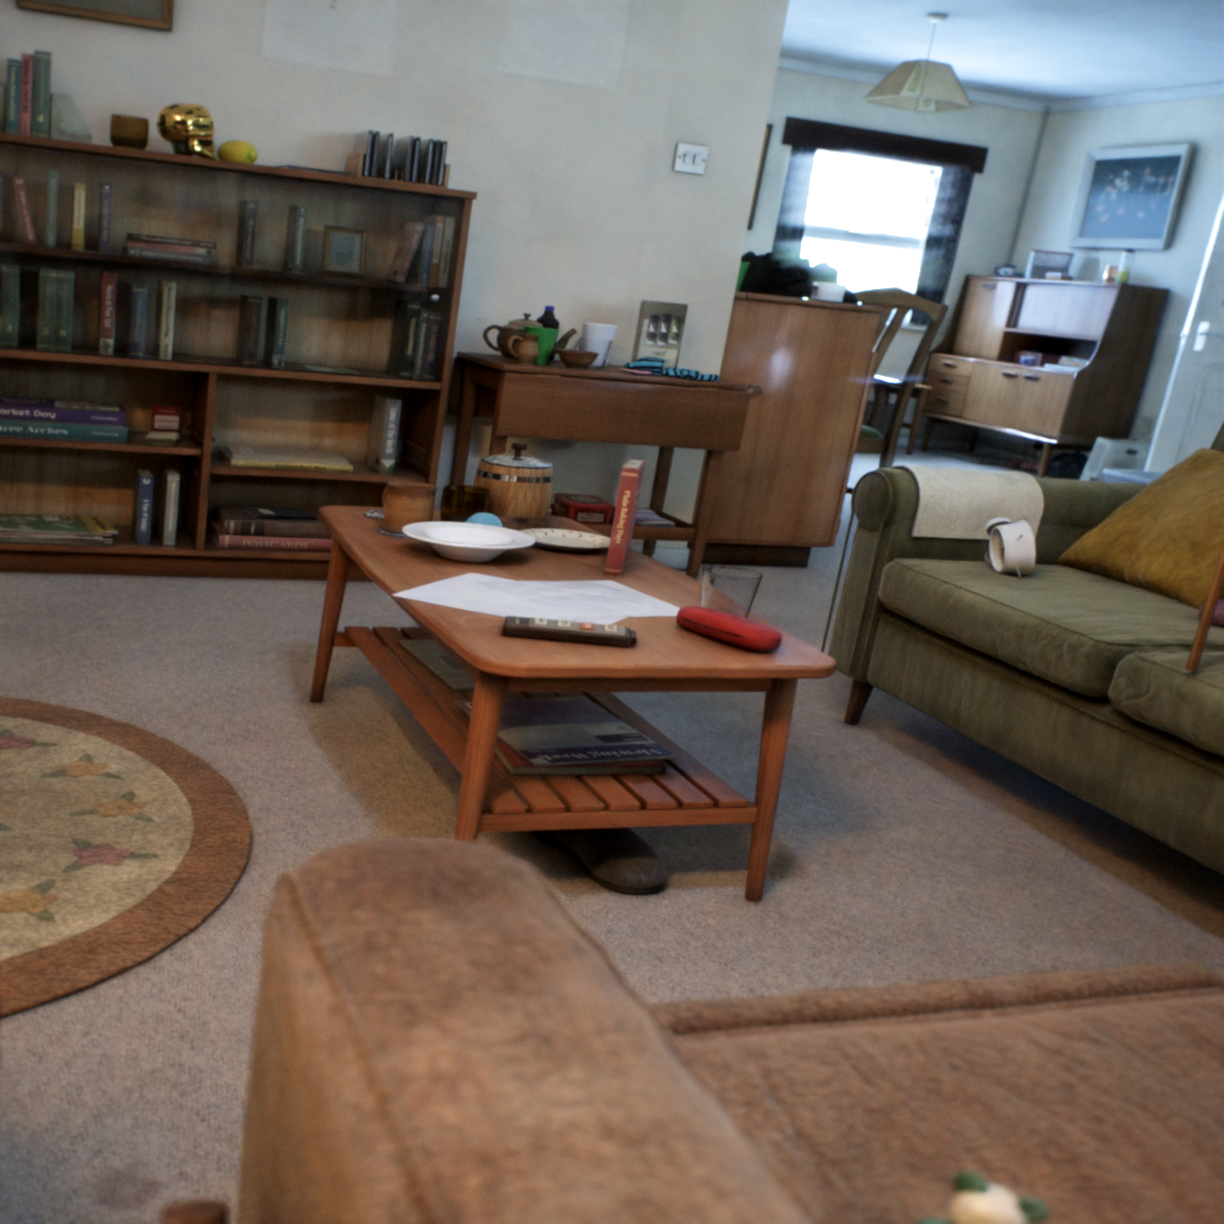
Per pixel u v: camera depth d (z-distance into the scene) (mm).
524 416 3444
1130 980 1023
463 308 3795
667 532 3752
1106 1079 814
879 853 2201
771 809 1934
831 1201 680
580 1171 492
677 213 3893
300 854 1973
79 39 3290
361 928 668
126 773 2178
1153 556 2512
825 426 4355
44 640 2860
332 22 3449
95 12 3264
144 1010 1534
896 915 1980
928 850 2235
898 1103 770
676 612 2020
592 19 3641
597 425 3512
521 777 1924
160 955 1655
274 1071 683
